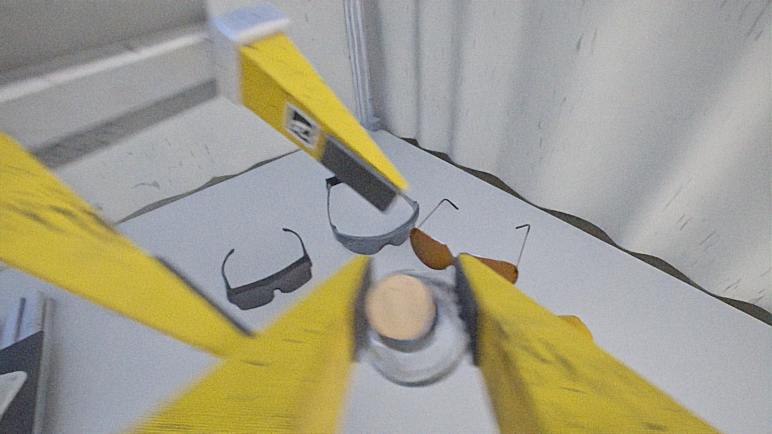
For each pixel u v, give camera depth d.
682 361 0.313
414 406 0.301
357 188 0.107
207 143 0.606
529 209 0.502
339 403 0.058
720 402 0.284
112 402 0.327
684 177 0.339
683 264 0.386
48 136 0.081
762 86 0.270
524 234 0.461
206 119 0.575
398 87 0.653
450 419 0.291
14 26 0.066
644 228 0.395
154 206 1.293
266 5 0.108
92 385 0.342
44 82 0.073
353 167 0.101
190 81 0.106
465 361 0.330
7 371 0.324
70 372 0.355
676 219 0.372
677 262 0.392
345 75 0.704
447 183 0.574
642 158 0.372
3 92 0.068
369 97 0.731
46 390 0.342
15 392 0.306
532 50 0.415
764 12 0.249
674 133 0.332
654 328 0.340
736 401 0.283
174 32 0.095
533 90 0.433
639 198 0.386
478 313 0.064
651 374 0.306
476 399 0.302
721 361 0.310
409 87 0.643
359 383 0.321
